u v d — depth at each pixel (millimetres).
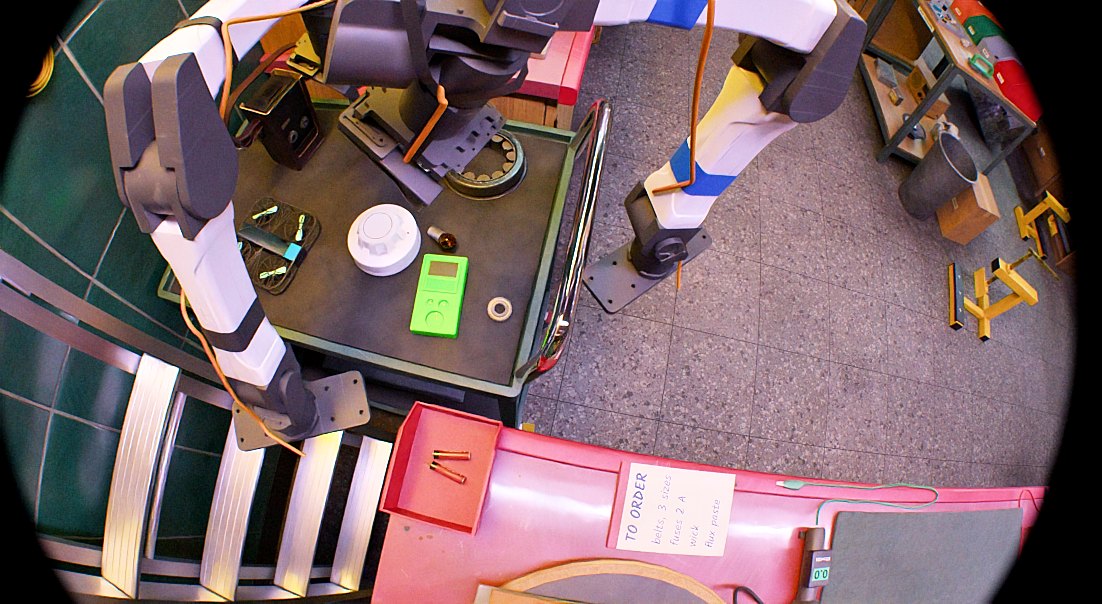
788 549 517
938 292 1580
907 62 1928
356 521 1037
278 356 451
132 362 504
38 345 373
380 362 593
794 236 1623
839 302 1535
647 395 1398
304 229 662
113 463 536
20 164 293
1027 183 1978
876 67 1874
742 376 1426
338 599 906
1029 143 1933
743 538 524
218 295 347
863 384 1425
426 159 348
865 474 1309
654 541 516
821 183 1728
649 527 522
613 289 645
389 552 508
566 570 480
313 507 851
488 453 555
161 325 655
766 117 355
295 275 647
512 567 509
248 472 672
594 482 549
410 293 644
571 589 470
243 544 630
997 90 1116
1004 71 1118
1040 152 1817
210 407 831
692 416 1378
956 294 1519
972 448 1329
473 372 609
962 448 1331
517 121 738
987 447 1327
